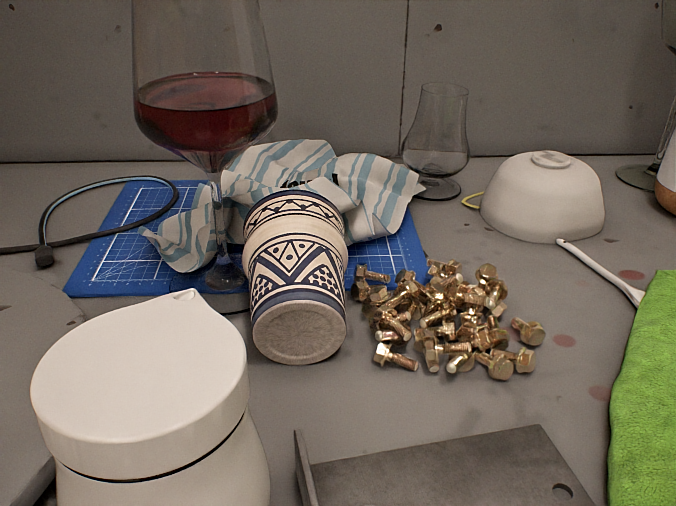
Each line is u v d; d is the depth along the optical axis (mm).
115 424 215
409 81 695
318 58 677
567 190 550
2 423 328
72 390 230
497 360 401
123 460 214
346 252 452
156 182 667
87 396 227
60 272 516
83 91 682
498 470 338
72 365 242
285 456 350
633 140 746
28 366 367
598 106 722
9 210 615
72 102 688
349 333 448
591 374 411
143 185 660
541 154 584
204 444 226
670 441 326
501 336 422
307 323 394
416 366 409
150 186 658
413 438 362
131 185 659
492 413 380
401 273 464
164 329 262
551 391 397
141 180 679
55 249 549
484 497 323
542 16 666
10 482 296
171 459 220
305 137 723
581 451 355
